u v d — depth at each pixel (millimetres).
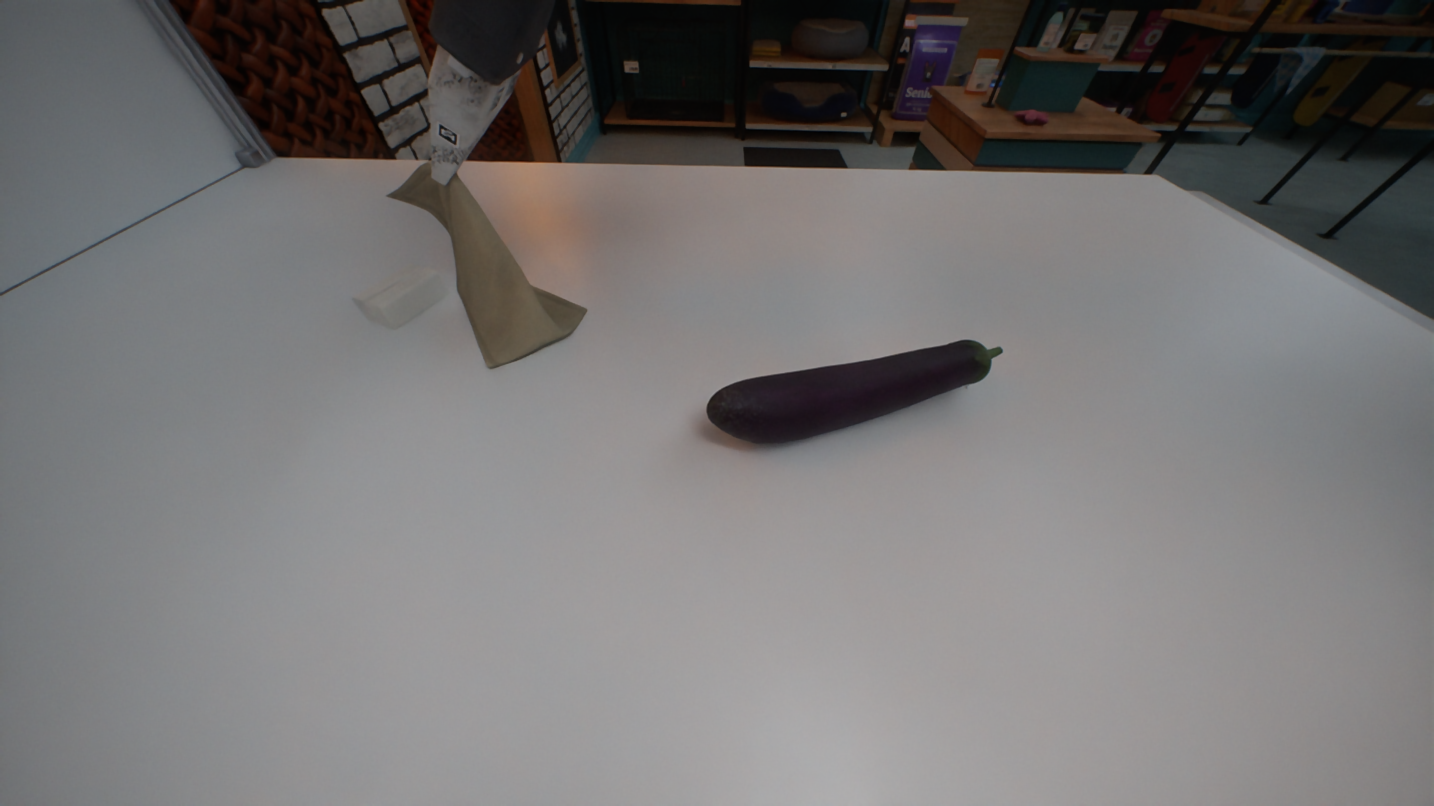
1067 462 283
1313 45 3355
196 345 342
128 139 463
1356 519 259
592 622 213
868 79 3570
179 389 310
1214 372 344
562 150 2652
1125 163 1828
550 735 183
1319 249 2360
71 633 206
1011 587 229
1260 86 2313
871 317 384
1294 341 373
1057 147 1785
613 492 262
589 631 210
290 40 963
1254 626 218
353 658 201
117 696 190
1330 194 2872
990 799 173
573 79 2834
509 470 271
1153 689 199
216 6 825
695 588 225
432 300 381
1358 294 424
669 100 3614
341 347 344
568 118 2742
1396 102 3156
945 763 180
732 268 433
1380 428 308
